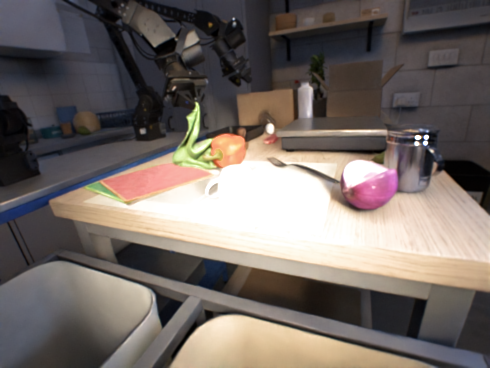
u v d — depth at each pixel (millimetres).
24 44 1411
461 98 1447
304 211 339
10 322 388
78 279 426
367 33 1513
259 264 346
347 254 266
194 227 341
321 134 601
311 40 1647
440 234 260
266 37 1667
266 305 318
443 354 237
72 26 1925
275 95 1053
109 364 252
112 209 402
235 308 319
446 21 1303
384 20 1358
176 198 424
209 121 1665
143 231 388
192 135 573
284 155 639
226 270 1460
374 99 911
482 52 1336
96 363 512
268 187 435
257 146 774
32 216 1284
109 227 456
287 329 273
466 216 288
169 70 589
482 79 1377
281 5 1637
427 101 1520
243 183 380
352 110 951
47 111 1810
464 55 1371
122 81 2377
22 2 1382
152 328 314
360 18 1342
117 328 432
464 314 259
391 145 360
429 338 286
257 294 1077
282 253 299
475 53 1349
